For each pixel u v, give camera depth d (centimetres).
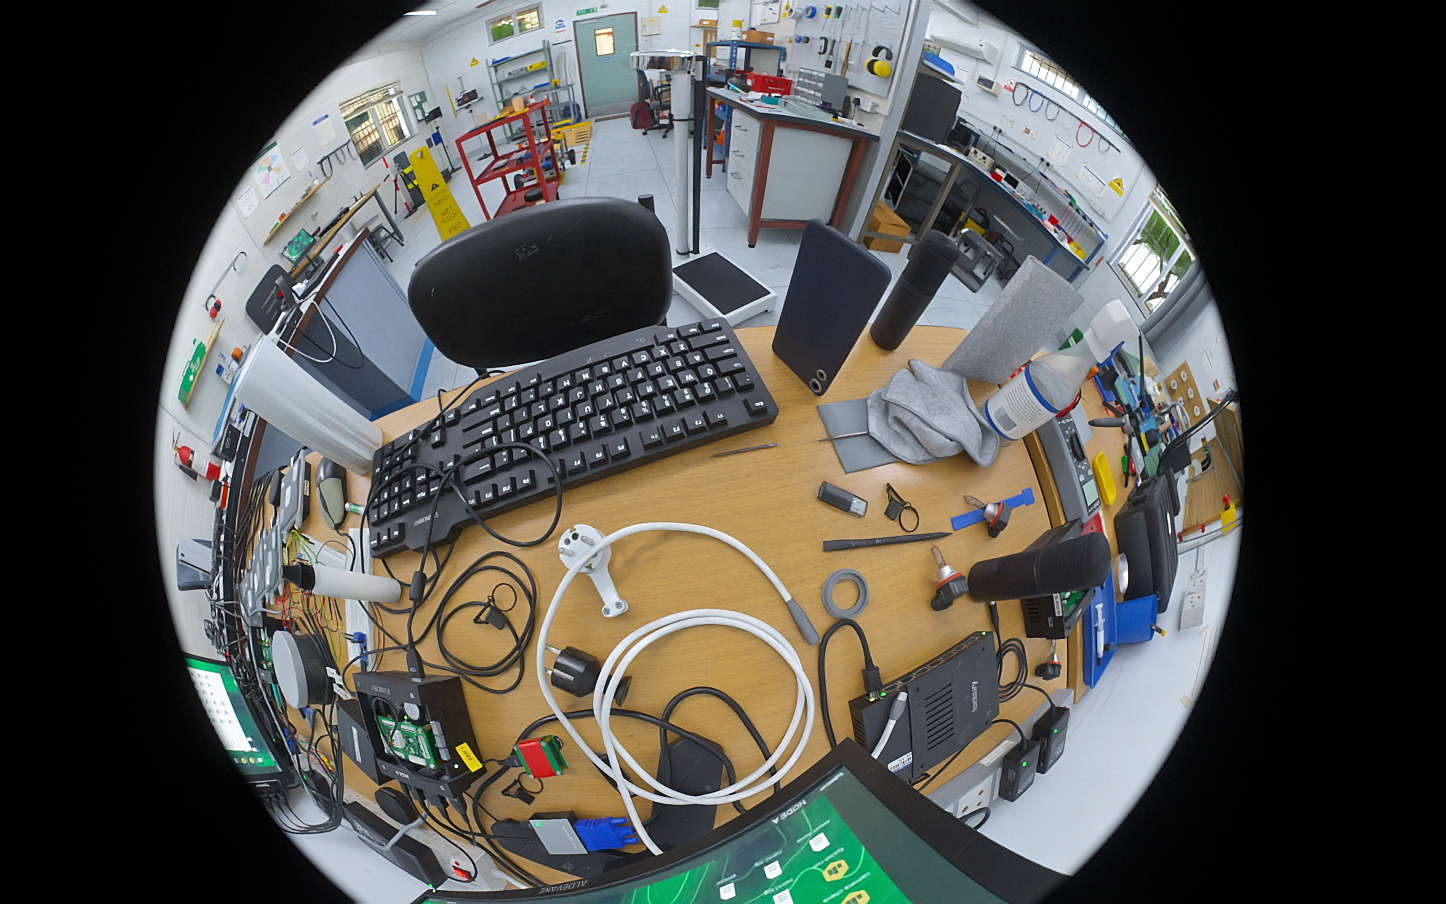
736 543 26.4
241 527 19.8
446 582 24.9
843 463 29.3
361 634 20.5
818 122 78.9
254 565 18.5
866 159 98.4
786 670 23.6
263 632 14.1
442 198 104.2
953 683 19.8
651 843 14.3
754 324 130.9
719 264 131.0
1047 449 30.1
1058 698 17.7
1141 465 28.7
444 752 15.0
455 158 276.5
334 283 54.2
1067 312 18.6
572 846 14.8
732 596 25.6
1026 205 99.6
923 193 138.3
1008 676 21.7
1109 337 11.3
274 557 20.0
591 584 25.6
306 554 23.3
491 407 28.2
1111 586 21.7
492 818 16.5
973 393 33.3
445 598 24.0
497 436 27.1
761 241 154.0
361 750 13.8
